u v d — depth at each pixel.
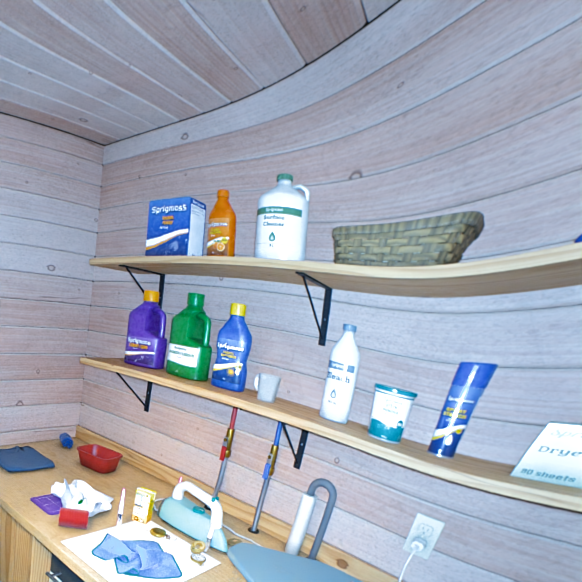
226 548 1.161
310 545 1.161
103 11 0.844
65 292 1.870
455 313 0.771
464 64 0.746
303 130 0.972
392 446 0.776
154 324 1.509
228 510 1.433
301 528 1.136
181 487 1.314
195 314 1.301
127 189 1.635
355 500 1.038
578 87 0.665
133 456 1.825
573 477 0.588
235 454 1.406
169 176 1.432
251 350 1.297
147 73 1.048
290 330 1.162
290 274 0.965
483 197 0.727
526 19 0.704
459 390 0.692
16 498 1.432
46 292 1.819
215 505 1.186
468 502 0.784
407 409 0.774
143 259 1.306
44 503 1.405
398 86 0.811
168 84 1.090
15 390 1.900
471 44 0.742
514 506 0.729
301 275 0.912
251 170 1.138
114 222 1.741
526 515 0.719
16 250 1.674
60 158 1.614
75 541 1.192
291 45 0.898
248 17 0.834
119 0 0.815
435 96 0.774
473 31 0.742
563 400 0.674
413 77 0.795
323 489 1.130
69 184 1.685
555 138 0.675
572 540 0.687
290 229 0.938
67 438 1.956
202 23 0.856
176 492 1.336
